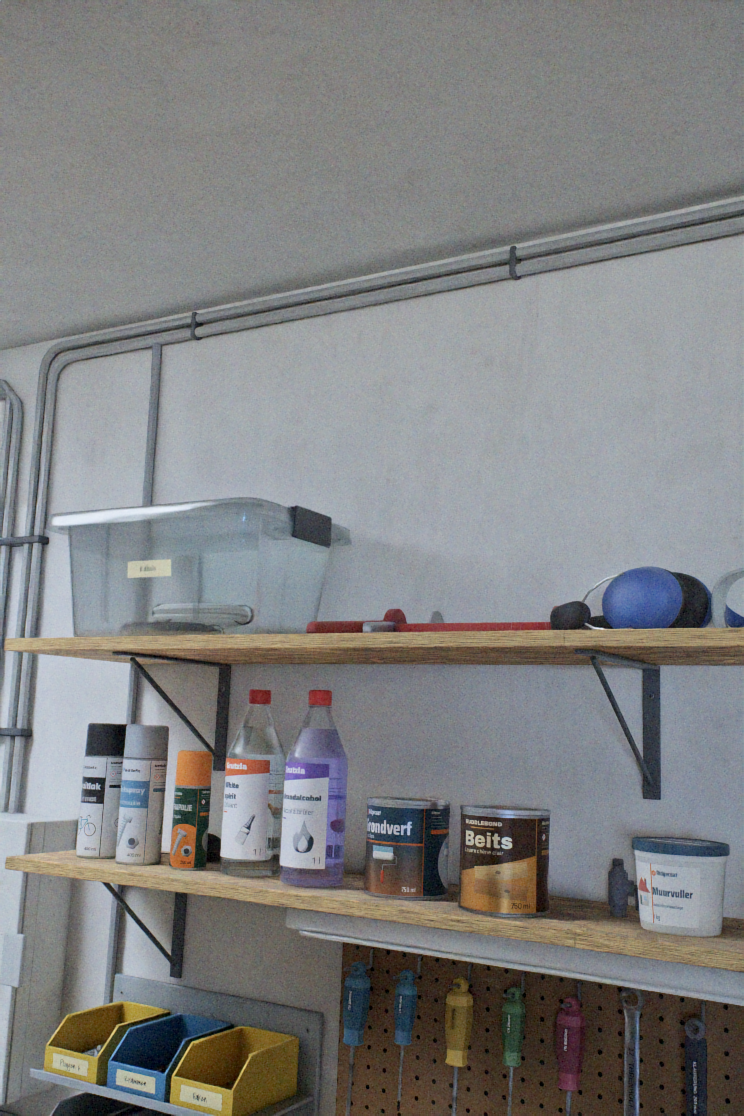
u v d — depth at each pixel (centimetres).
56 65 125.9
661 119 131.5
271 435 183.8
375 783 163.7
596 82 124.7
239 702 178.8
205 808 159.9
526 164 142.7
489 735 155.5
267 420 184.7
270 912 169.6
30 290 191.0
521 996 142.0
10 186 154.5
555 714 151.0
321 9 114.2
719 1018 132.4
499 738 154.7
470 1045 147.6
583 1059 139.8
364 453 173.7
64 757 196.6
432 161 142.8
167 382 197.8
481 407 164.2
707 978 115.6
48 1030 185.2
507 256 163.5
